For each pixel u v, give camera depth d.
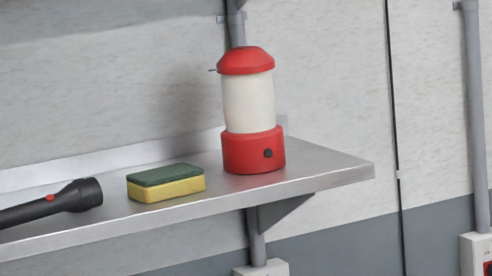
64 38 2.058
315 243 2.316
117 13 2.090
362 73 2.305
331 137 2.298
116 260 2.154
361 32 2.292
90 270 2.137
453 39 2.378
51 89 2.061
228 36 2.181
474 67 2.376
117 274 2.159
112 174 2.100
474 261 2.424
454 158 2.419
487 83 2.426
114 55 2.099
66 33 2.058
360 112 2.316
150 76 2.131
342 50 2.281
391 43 2.322
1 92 2.027
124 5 2.093
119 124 2.120
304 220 2.299
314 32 2.251
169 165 1.985
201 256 2.221
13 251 1.795
